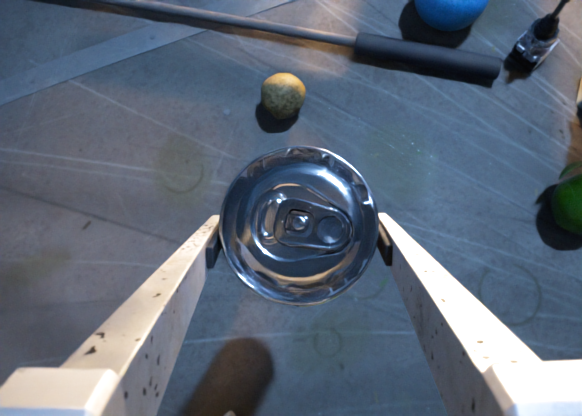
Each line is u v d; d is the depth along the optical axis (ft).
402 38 1.746
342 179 0.533
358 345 1.446
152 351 0.309
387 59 1.690
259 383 1.430
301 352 1.449
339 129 1.655
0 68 1.809
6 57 1.822
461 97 1.664
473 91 1.668
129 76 1.763
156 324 0.319
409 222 1.546
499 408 0.220
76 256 1.575
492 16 1.751
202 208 1.599
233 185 0.522
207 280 1.528
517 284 1.471
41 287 1.551
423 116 1.651
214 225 0.545
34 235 1.604
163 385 0.332
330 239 0.519
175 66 1.764
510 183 1.565
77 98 1.748
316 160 0.542
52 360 1.481
